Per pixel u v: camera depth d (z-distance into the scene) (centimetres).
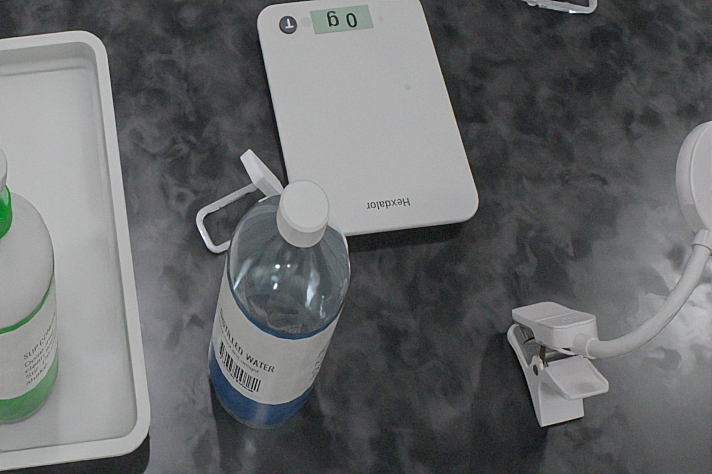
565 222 93.4
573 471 83.5
